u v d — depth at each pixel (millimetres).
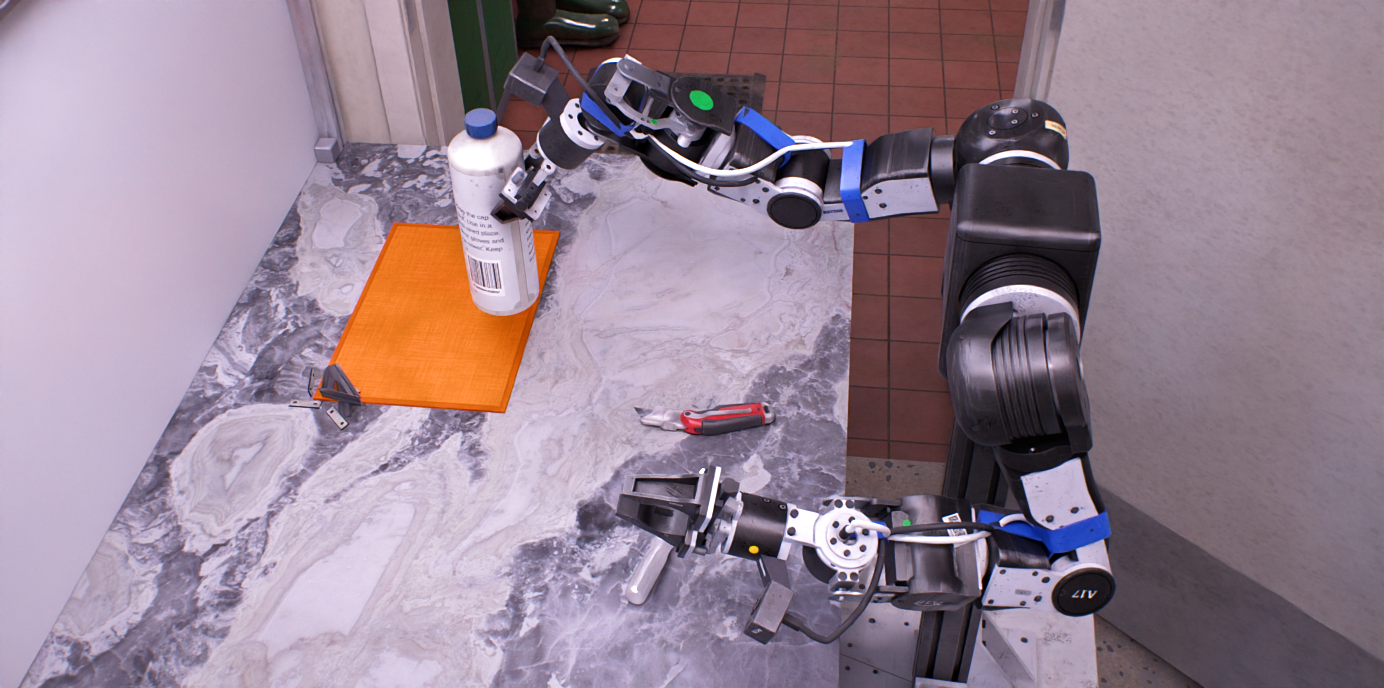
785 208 1351
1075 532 1121
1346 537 1808
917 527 1113
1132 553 2143
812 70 3687
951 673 1558
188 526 1464
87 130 1374
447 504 1476
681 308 1715
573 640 1335
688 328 1686
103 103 1401
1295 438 1792
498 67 3427
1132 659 2225
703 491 1085
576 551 1420
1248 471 1881
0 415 1257
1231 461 1896
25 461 1302
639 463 1514
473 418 1576
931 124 3464
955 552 1139
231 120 1703
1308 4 1491
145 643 1349
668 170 1353
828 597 1130
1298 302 1686
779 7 3965
